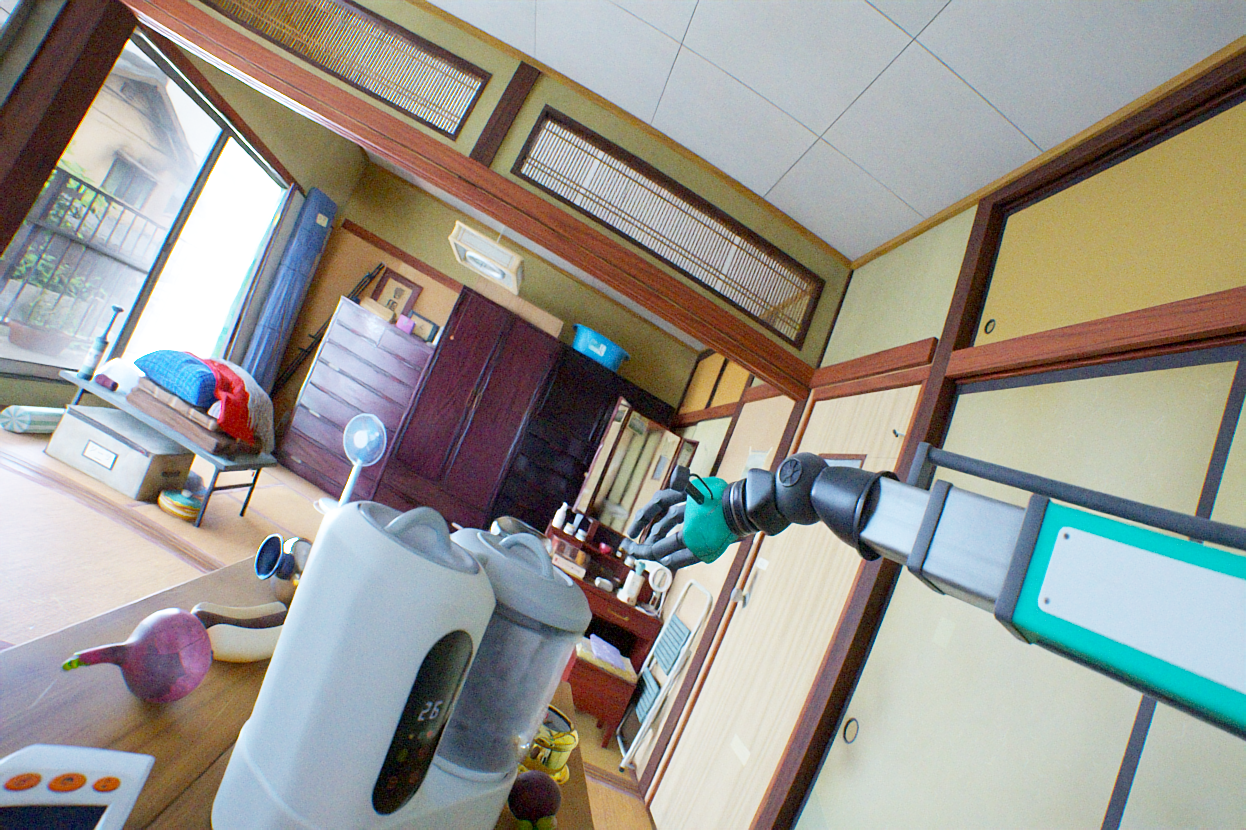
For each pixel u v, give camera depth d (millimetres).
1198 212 1059
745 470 3036
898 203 2128
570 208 2468
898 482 536
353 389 4424
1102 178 1345
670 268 2546
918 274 2070
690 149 2546
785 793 1554
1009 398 1424
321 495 4216
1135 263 1158
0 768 309
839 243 2617
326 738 354
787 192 2473
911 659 1404
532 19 2176
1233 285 943
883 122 1795
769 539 2436
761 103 2033
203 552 2248
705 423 4244
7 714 372
